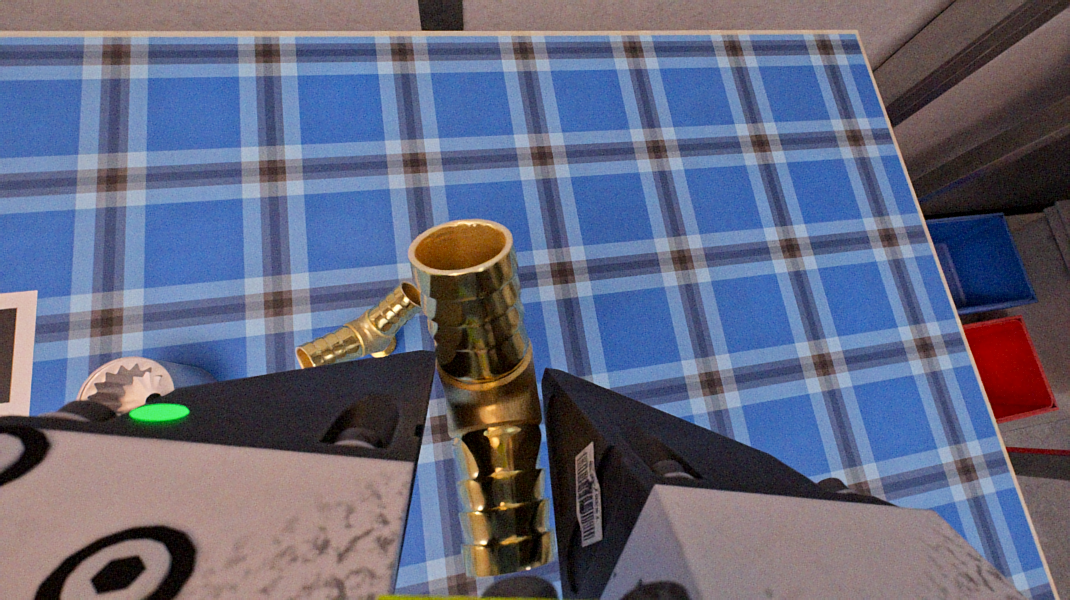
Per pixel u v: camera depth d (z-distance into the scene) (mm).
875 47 653
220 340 288
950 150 901
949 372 370
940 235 1002
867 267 380
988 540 342
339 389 69
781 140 396
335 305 304
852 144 408
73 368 271
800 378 347
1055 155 1020
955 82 654
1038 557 345
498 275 78
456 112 351
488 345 85
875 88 428
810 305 363
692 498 52
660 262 350
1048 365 949
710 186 374
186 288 291
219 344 287
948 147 885
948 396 365
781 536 50
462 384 92
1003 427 1016
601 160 363
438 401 301
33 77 306
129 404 250
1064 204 887
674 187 368
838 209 389
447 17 487
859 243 385
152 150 308
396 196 328
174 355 282
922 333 374
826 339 358
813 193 389
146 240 294
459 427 95
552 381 107
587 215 349
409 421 62
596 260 342
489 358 88
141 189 301
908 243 393
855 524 55
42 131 299
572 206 349
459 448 95
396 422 63
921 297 382
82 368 272
